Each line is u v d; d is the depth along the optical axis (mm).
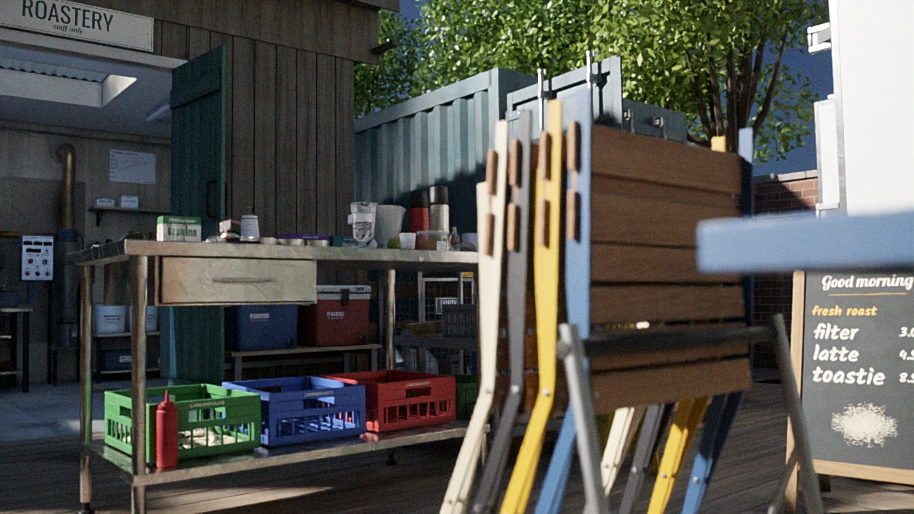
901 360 2238
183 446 2271
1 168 6457
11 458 3346
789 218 441
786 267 442
